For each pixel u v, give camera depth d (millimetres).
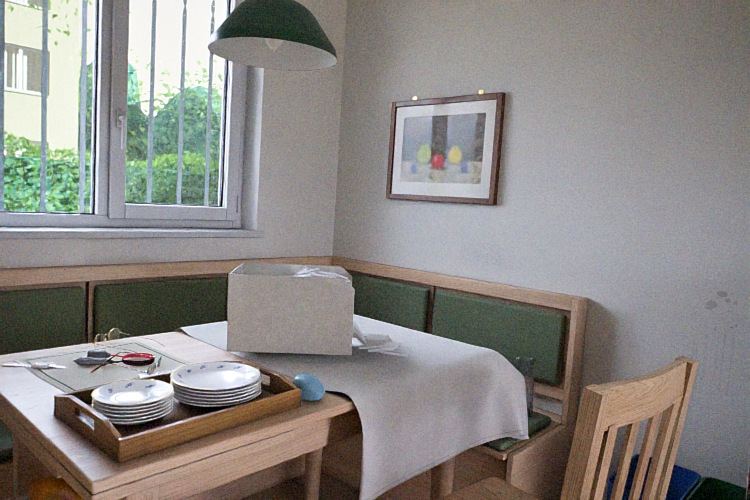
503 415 1691
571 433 2119
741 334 1785
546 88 2207
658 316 1949
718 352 1829
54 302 1988
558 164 2181
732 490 1786
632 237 2002
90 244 2131
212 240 2509
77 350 1546
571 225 2151
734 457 1805
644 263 1976
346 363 1577
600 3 2060
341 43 2941
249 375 1253
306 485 2201
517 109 2293
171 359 1519
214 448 1030
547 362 2146
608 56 2044
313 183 2903
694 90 1860
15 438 1426
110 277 2139
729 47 1790
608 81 2046
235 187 2686
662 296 1939
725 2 1795
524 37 2266
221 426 1084
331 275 1653
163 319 2295
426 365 1574
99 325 2111
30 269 1940
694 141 1863
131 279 2219
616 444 2055
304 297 1538
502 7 2329
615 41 2027
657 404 1065
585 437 950
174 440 1009
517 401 1695
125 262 2235
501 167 2348
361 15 2869
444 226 2550
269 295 1531
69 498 1267
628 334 2018
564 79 2157
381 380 1409
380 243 2815
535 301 2193
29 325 1937
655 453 1225
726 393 1816
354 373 1492
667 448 1182
